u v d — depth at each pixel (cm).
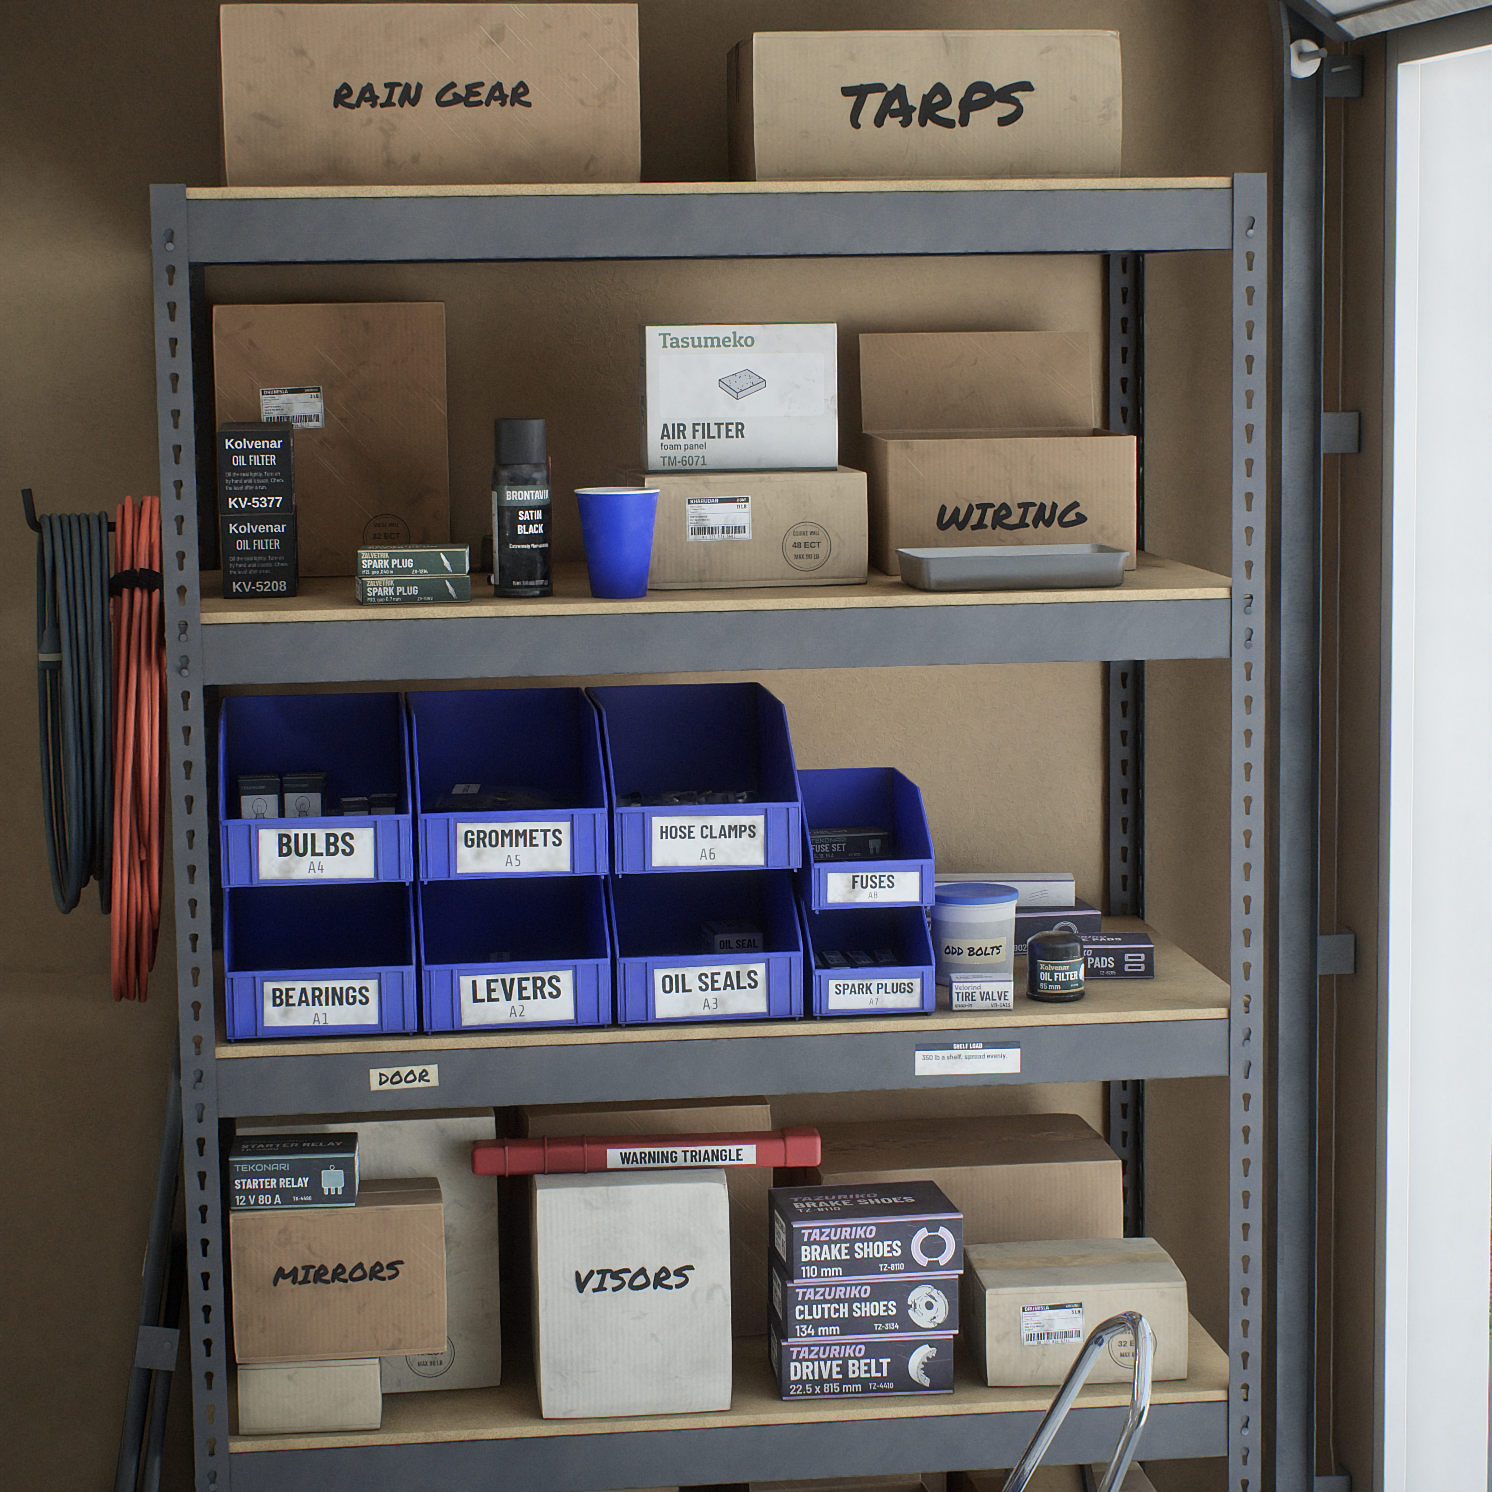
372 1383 398.5
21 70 435.3
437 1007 394.1
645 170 446.2
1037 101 399.2
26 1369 455.9
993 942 416.4
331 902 428.1
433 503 430.9
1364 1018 440.3
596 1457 401.1
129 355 441.3
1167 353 457.4
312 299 443.2
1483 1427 442.3
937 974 419.4
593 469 450.2
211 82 438.3
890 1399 407.9
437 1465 399.0
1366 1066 440.0
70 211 438.2
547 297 446.7
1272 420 432.5
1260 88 454.5
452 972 393.6
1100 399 457.1
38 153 436.8
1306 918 441.3
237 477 399.3
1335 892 448.8
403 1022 393.9
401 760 416.9
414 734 400.4
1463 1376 441.1
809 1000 402.2
